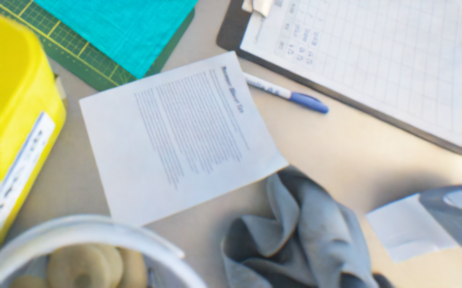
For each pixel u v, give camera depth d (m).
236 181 0.419
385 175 0.429
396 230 0.408
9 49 0.221
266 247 0.375
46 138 0.355
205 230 0.398
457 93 0.471
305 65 0.478
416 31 0.504
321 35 0.496
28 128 0.265
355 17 0.510
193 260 0.386
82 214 0.400
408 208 0.417
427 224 0.412
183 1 0.510
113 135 0.435
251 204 0.410
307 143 0.440
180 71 0.470
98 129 0.437
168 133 0.438
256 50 0.484
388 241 0.404
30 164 0.334
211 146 0.434
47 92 0.274
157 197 0.409
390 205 0.417
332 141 0.442
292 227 0.377
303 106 0.459
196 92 0.460
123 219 0.399
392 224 0.410
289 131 0.445
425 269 0.399
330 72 0.475
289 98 0.454
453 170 0.437
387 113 0.455
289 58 0.481
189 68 0.471
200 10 0.510
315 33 0.497
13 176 0.286
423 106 0.461
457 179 0.434
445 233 0.410
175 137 0.437
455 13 0.518
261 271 0.382
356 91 0.465
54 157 0.423
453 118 0.457
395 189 0.424
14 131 0.231
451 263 0.404
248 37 0.491
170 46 0.483
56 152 0.425
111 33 0.486
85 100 0.451
